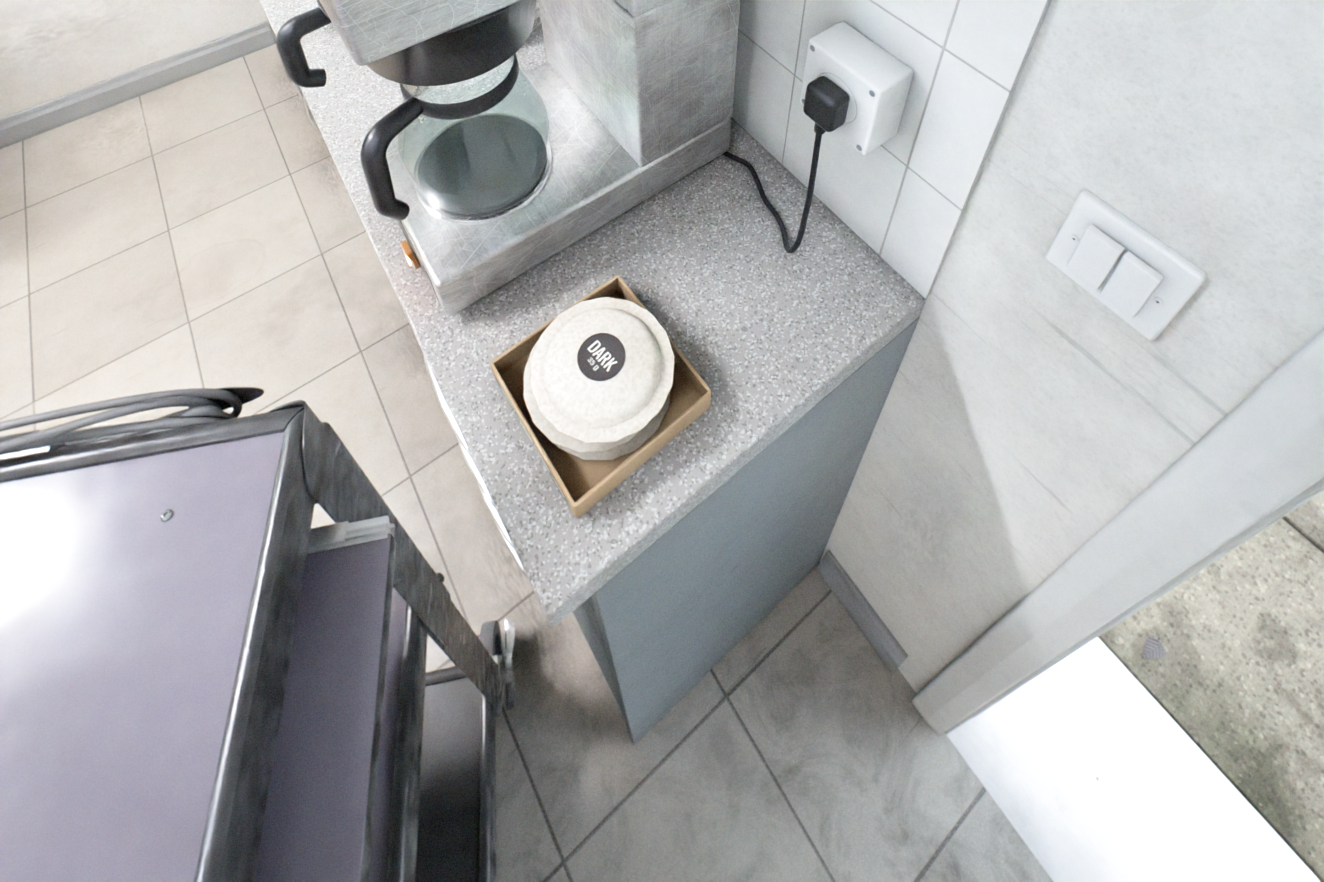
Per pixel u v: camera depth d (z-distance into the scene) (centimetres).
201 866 36.4
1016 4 52.1
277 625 45.0
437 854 93.1
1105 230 53.1
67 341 166.1
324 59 103.9
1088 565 68.2
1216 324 49.6
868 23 65.7
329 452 55.4
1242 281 47.0
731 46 76.8
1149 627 124.0
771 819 107.9
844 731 114.9
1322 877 102.7
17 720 41.0
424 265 71.0
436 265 70.5
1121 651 121.7
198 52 230.5
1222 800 108.3
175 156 207.3
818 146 69.0
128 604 44.9
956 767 111.7
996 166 60.7
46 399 156.3
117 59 218.1
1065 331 61.3
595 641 90.0
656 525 60.0
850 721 115.8
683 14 69.3
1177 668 119.9
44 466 50.5
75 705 41.4
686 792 110.2
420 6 51.5
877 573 112.8
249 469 50.5
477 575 131.2
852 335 71.7
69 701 41.5
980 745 113.1
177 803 38.4
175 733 40.5
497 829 107.7
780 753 113.2
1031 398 68.0
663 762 112.7
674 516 61.6
